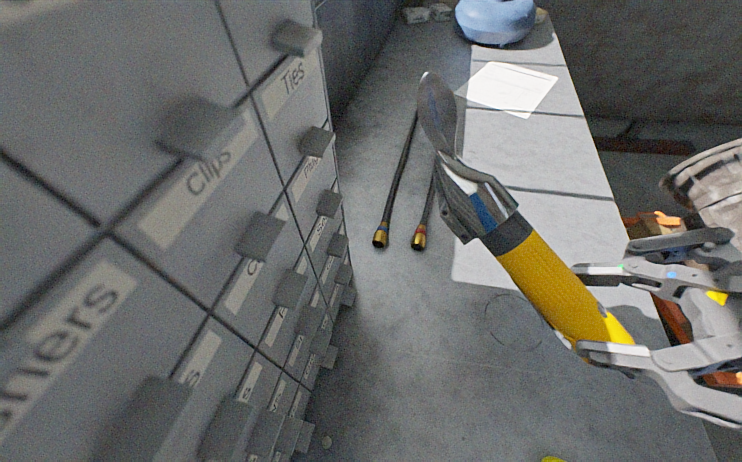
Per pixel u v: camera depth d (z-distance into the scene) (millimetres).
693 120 2227
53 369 83
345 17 661
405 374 383
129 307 101
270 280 201
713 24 1814
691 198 1195
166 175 107
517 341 406
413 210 559
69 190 79
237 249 153
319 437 342
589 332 218
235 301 163
